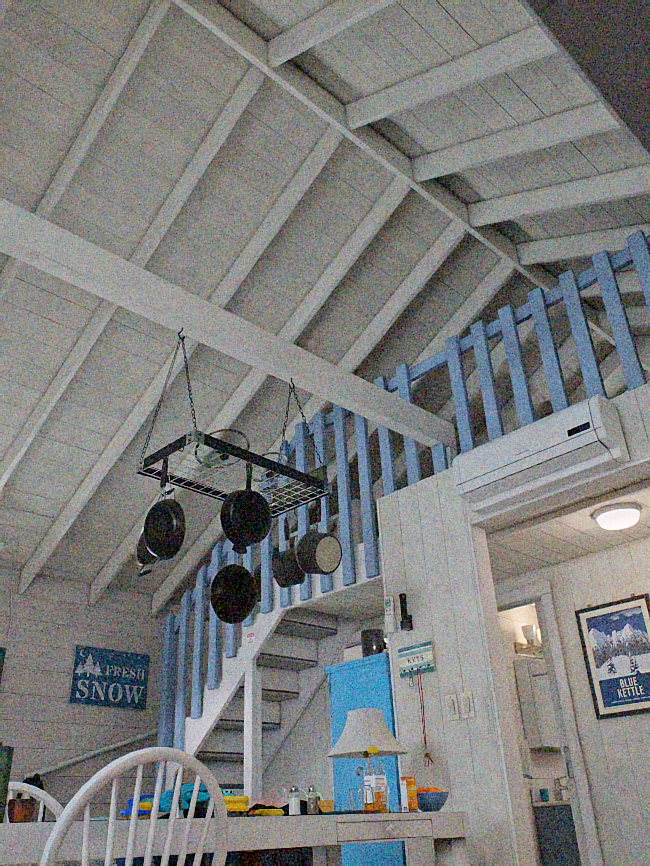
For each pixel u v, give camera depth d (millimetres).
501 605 4868
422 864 3390
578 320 4125
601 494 3733
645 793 3907
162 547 2846
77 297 4962
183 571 6863
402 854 3488
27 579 6178
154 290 3364
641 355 7231
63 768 5966
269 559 5501
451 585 3748
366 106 4561
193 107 4460
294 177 4948
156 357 5474
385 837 2488
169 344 5443
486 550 3788
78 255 3129
